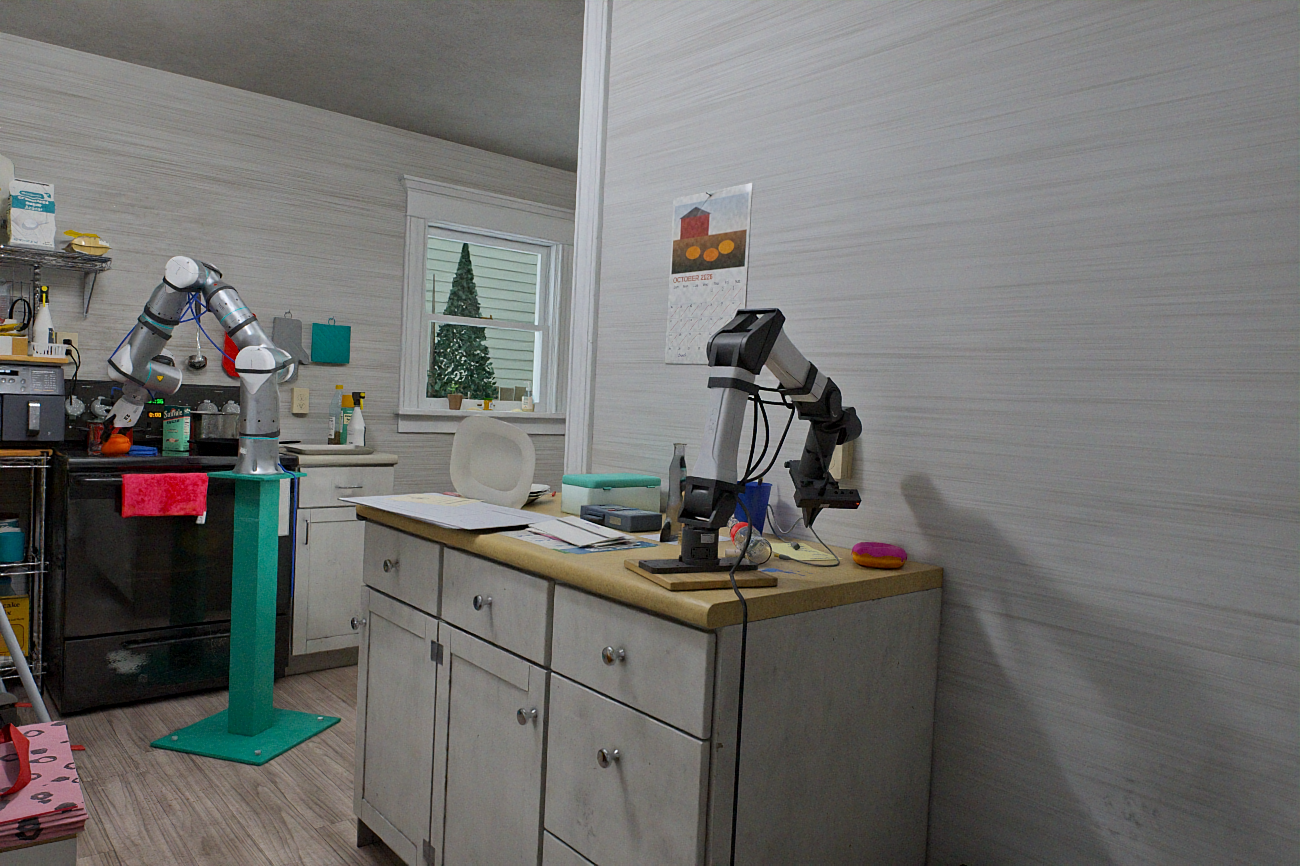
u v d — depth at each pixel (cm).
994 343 167.4
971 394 170.8
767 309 157.5
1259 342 135.3
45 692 338.0
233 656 303.4
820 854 154.2
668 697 141.3
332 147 422.2
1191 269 142.4
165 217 378.8
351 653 388.3
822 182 198.5
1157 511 145.8
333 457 368.0
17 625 330.2
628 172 250.1
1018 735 163.1
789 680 146.0
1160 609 145.3
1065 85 157.9
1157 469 145.8
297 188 413.0
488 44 328.3
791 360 163.0
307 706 336.8
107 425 316.9
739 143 217.8
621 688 150.2
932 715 174.7
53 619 328.0
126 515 311.7
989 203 168.5
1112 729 150.7
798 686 147.6
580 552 170.3
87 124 358.8
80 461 306.9
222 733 303.9
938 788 175.2
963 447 172.0
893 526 183.6
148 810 250.8
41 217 325.9
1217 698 139.0
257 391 297.7
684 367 231.8
